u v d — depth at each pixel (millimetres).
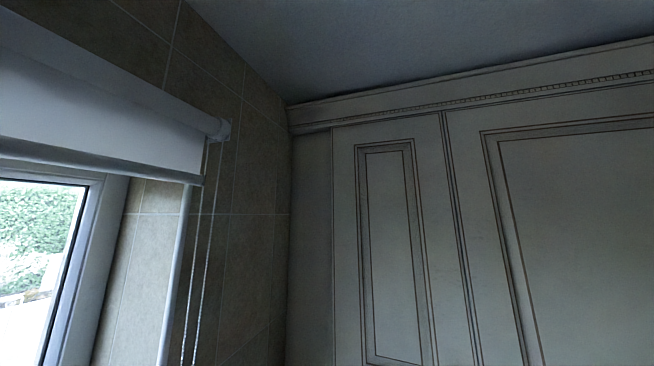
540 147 587
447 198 638
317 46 605
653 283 464
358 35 567
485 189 610
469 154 644
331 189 778
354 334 645
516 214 573
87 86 290
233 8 494
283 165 844
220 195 530
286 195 848
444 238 618
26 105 240
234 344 535
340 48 612
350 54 635
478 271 574
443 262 606
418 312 604
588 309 490
